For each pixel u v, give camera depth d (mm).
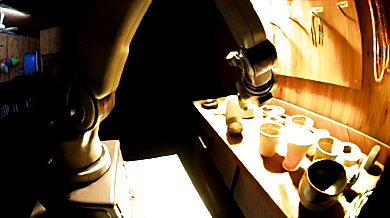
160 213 281
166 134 2188
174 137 2083
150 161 533
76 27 4916
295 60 509
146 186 392
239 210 505
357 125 155
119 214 156
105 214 142
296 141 229
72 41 168
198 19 2064
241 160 342
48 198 116
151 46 5293
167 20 5224
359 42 151
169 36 5304
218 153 528
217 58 1524
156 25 5215
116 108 3500
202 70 2085
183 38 3117
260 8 713
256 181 252
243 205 285
